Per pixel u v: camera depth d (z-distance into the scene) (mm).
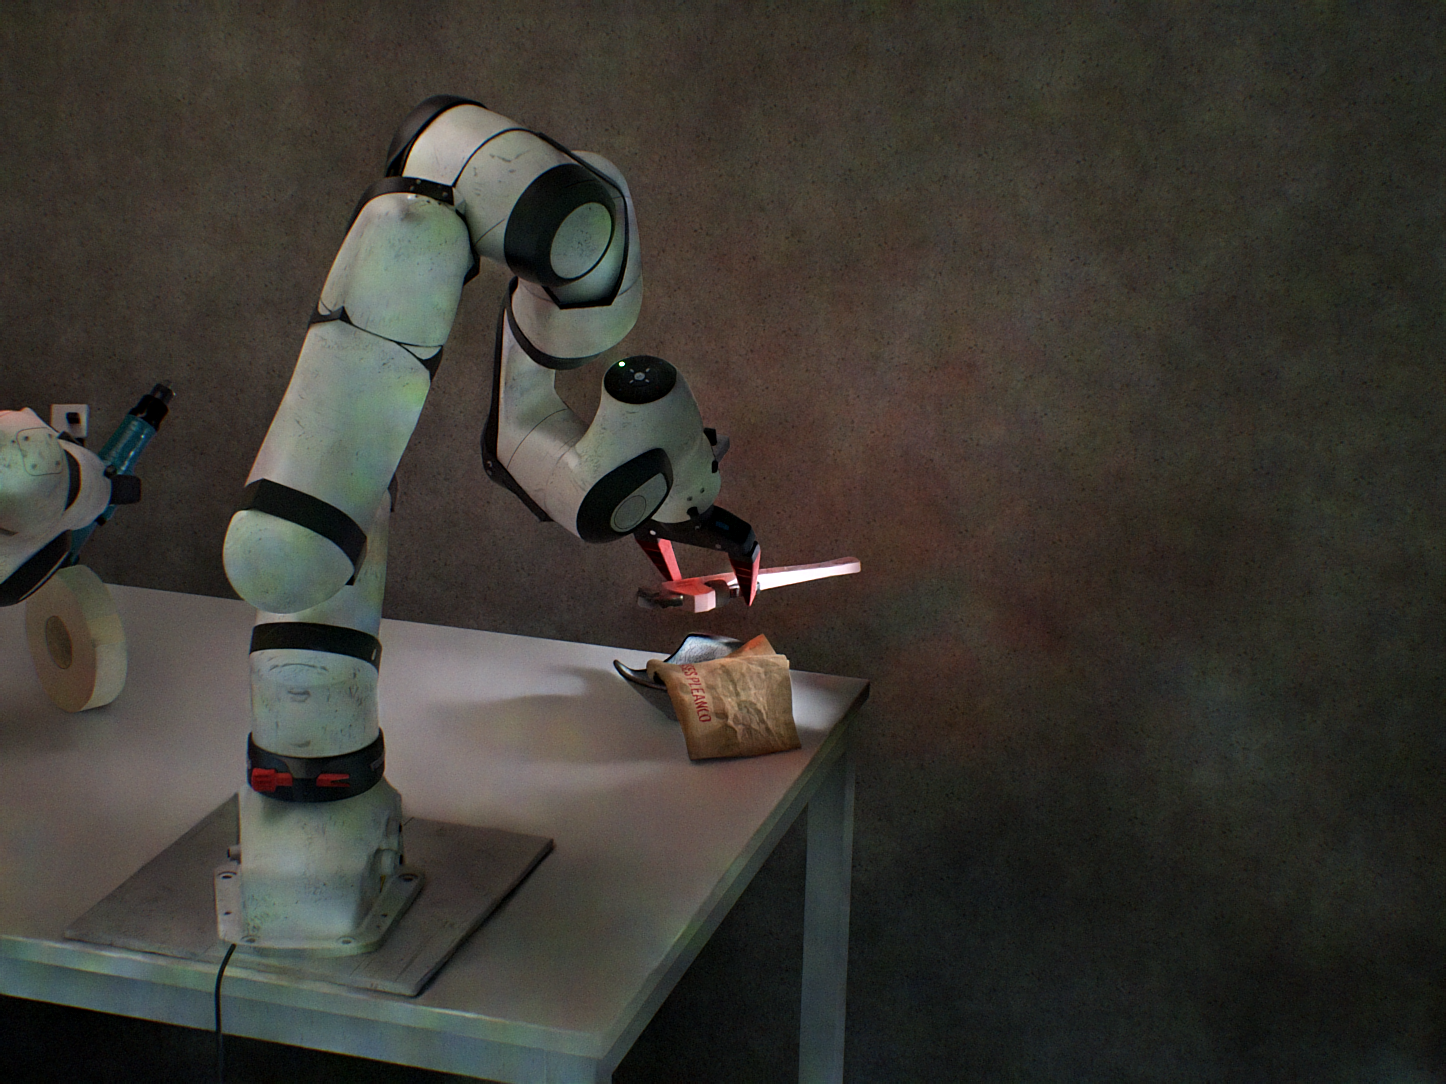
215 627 3051
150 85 3142
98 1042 3557
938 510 3005
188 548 3303
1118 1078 3136
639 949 2284
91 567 3352
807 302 2982
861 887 3164
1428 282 2779
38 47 3171
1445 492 2834
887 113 2895
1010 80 2847
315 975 2212
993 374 2942
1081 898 3086
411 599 3232
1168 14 2780
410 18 3025
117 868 2418
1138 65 2803
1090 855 3068
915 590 3040
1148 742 3009
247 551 2161
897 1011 3196
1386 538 2866
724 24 2921
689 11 2928
